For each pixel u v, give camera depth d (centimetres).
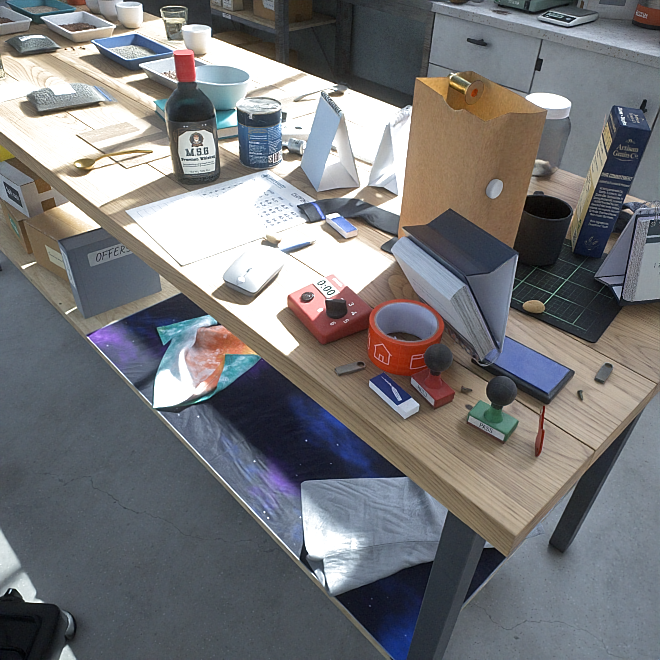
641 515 168.5
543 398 72.2
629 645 141.1
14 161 205.2
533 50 232.4
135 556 154.0
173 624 141.3
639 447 187.4
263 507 133.0
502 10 245.2
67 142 126.4
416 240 73.6
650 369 78.0
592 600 149.2
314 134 115.7
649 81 207.4
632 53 205.5
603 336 82.9
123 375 163.2
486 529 61.7
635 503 171.5
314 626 142.0
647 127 85.8
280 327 82.1
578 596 149.8
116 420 188.7
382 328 80.4
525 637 141.7
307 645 138.7
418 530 129.0
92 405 193.2
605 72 216.6
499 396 64.4
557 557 157.8
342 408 72.7
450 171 75.1
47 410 190.9
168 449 180.7
